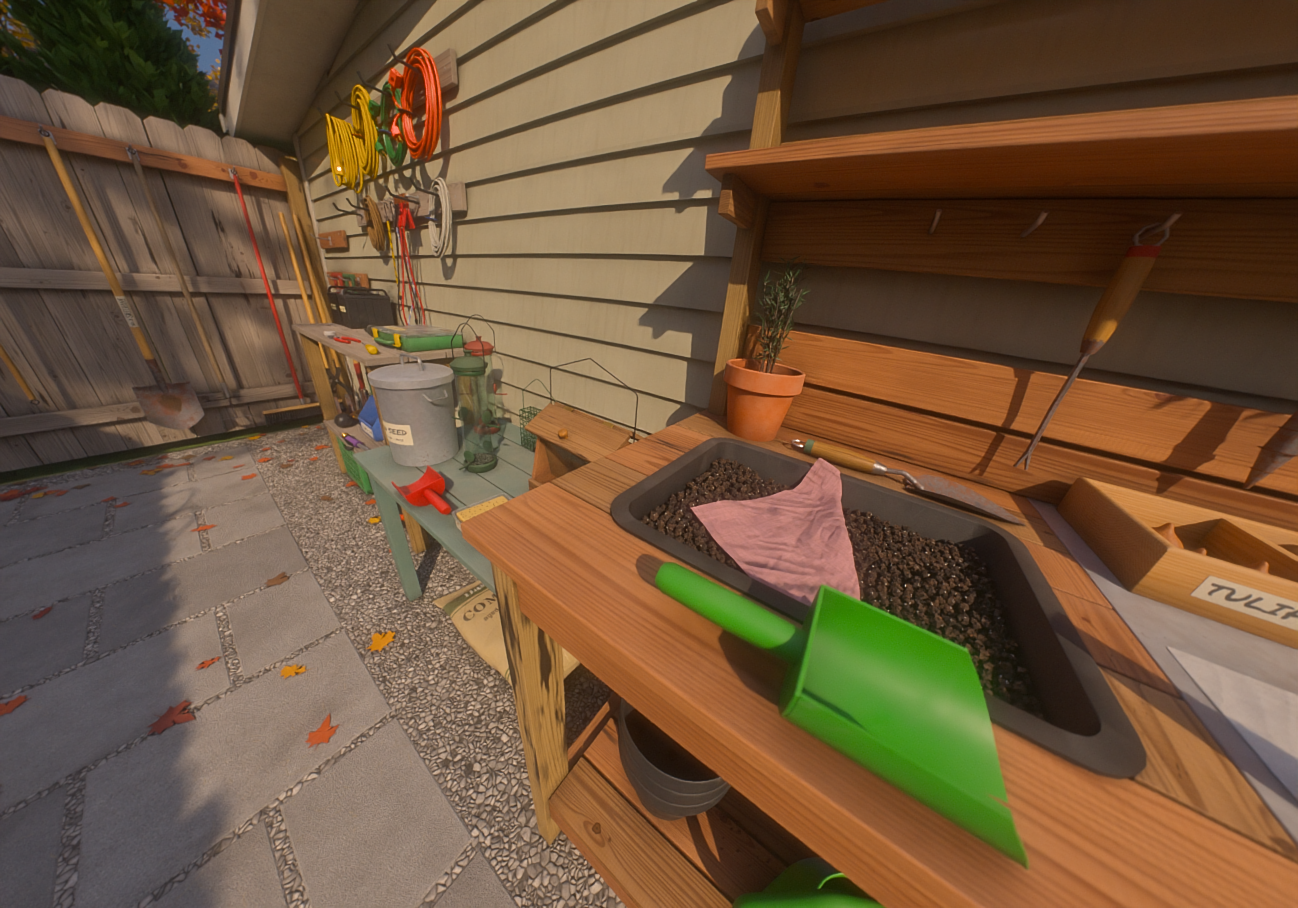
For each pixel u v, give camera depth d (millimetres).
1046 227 406
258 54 1343
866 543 404
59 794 630
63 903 516
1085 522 403
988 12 409
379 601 1175
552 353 1100
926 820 152
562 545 314
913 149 347
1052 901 128
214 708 811
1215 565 275
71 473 1606
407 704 890
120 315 1654
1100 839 147
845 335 628
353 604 1149
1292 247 307
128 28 1654
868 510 479
